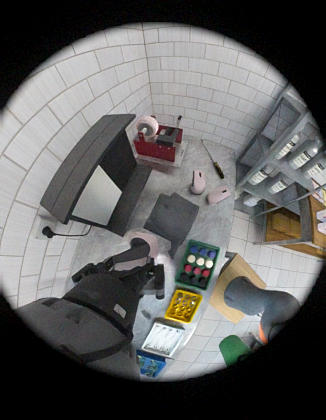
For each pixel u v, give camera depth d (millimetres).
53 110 204
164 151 570
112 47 206
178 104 713
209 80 448
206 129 836
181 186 582
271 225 1003
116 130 294
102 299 63
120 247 500
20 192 197
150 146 569
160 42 288
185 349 738
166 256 470
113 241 512
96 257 488
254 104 440
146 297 408
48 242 331
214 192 482
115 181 475
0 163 117
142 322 358
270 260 1042
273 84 248
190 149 669
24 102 111
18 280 177
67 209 215
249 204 1188
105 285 80
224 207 521
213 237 477
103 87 321
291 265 913
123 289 88
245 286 422
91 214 381
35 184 244
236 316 423
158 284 111
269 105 377
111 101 407
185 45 278
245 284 437
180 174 608
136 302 90
